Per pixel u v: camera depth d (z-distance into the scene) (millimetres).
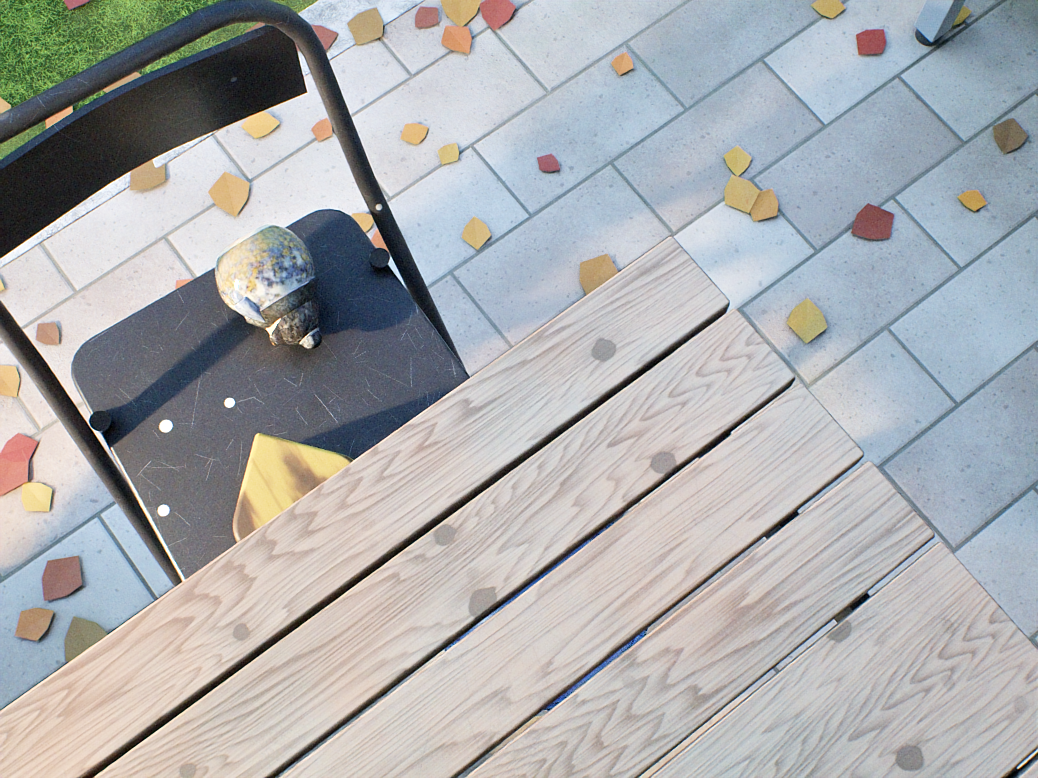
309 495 1121
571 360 1163
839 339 1964
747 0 2153
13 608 1822
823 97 2096
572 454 1135
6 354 1941
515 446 1137
